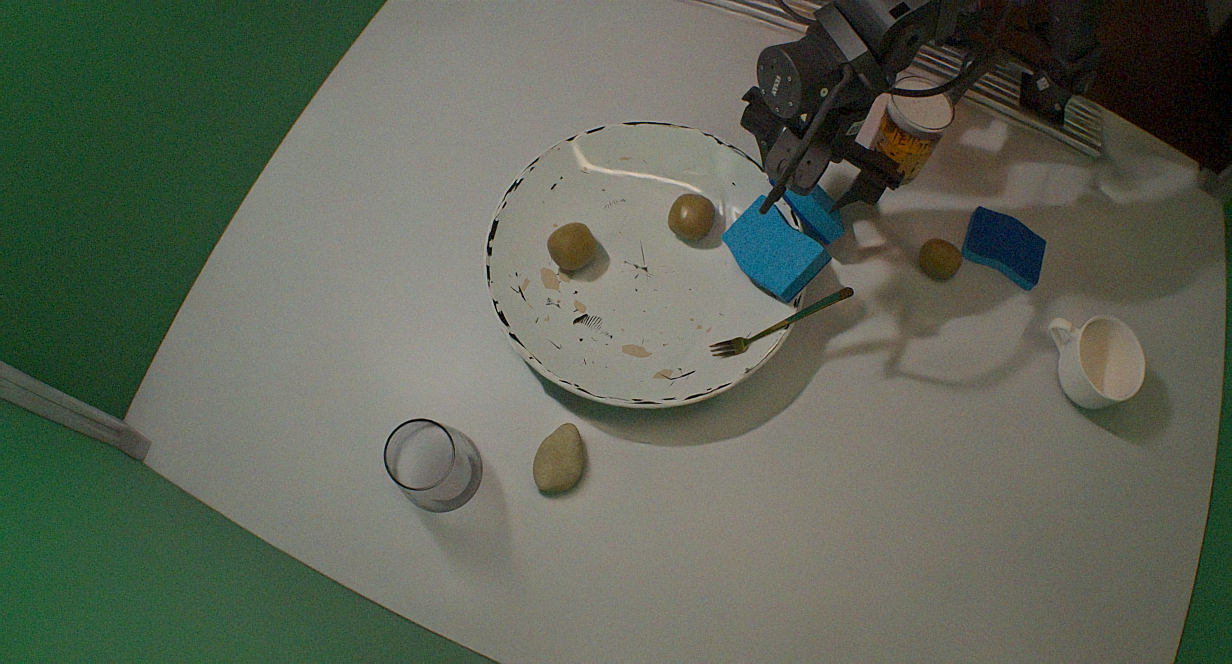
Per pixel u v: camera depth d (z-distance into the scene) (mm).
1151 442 714
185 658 264
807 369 765
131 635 250
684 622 686
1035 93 816
